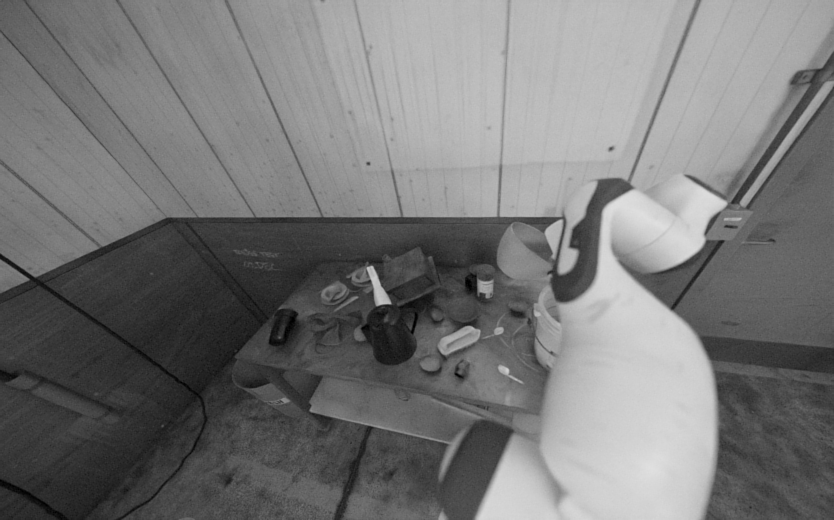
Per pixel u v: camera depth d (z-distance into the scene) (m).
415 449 1.383
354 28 0.778
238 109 1.028
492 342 0.917
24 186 1.102
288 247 1.514
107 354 1.360
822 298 1.162
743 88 0.677
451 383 0.814
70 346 1.239
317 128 1.006
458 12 0.705
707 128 0.746
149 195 1.490
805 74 0.627
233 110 1.036
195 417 1.673
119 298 1.397
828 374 1.439
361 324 1.061
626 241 0.361
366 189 1.137
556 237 0.602
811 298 1.173
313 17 0.783
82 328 1.273
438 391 0.798
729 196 0.844
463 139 0.913
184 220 1.565
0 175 1.048
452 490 0.224
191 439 1.564
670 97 0.720
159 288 1.563
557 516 0.194
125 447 1.442
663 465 0.159
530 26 0.691
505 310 1.030
